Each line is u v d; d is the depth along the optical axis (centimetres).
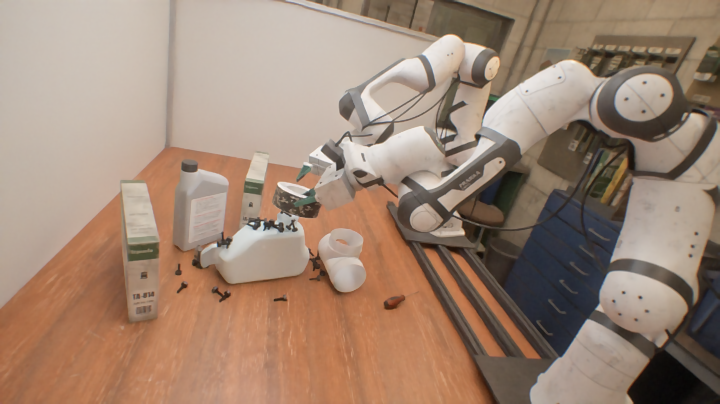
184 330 78.1
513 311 109.0
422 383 80.0
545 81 63.2
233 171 163.9
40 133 76.9
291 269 101.5
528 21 303.5
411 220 70.6
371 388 75.7
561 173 260.4
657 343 64.5
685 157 55.6
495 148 64.5
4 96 65.2
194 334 77.7
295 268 102.0
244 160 179.8
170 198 128.4
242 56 161.8
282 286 98.9
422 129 72.0
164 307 82.6
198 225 102.5
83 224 101.9
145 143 143.1
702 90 181.3
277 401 68.2
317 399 70.6
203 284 92.4
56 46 78.0
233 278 93.3
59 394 60.4
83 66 89.8
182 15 151.6
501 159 65.2
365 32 165.1
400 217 72.7
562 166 260.5
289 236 95.9
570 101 62.1
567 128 254.0
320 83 171.9
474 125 127.1
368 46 167.9
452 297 107.7
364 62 170.7
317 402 70.0
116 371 66.3
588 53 252.8
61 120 83.9
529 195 291.3
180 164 157.3
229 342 78.0
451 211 70.2
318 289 101.4
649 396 165.1
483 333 100.7
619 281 57.9
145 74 132.1
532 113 65.1
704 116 56.1
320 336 85.6
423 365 84.9
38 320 72.1
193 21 153.2
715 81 176.5
